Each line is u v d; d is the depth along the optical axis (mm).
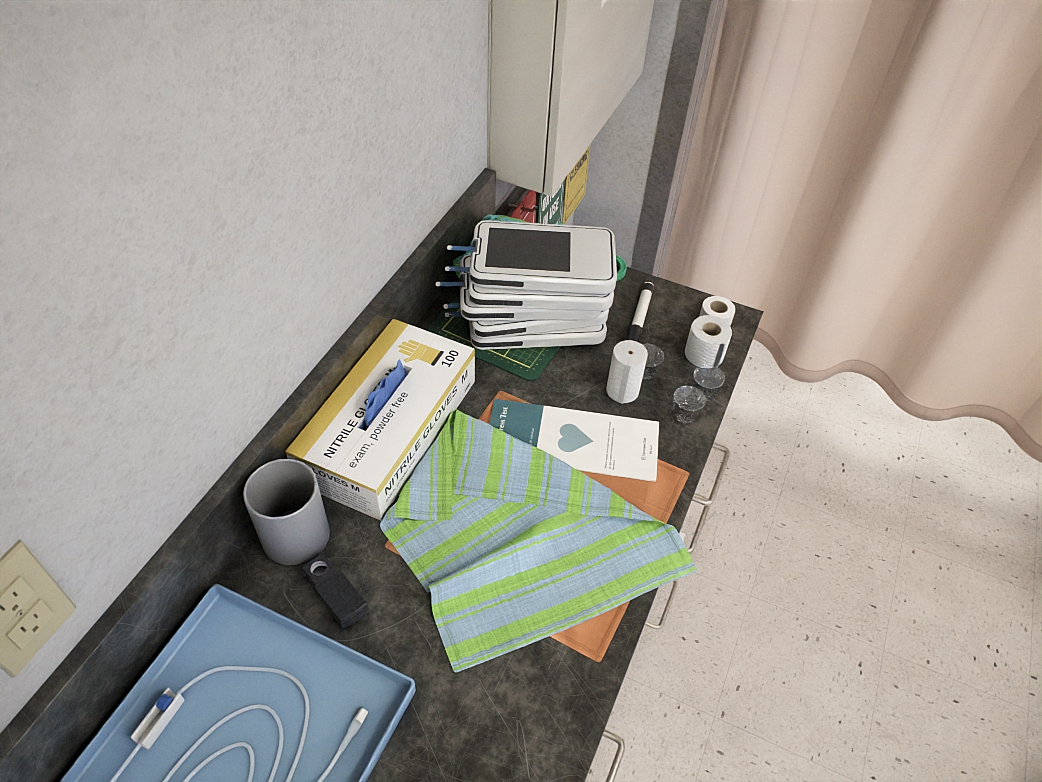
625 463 1014
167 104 617
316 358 966
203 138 665
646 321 1184
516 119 1166
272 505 924
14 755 685
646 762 1645
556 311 1080
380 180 959
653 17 1437
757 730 1696
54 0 504
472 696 823
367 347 1039
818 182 2976
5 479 599
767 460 2149
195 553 834
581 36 1105
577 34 1087
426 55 957
